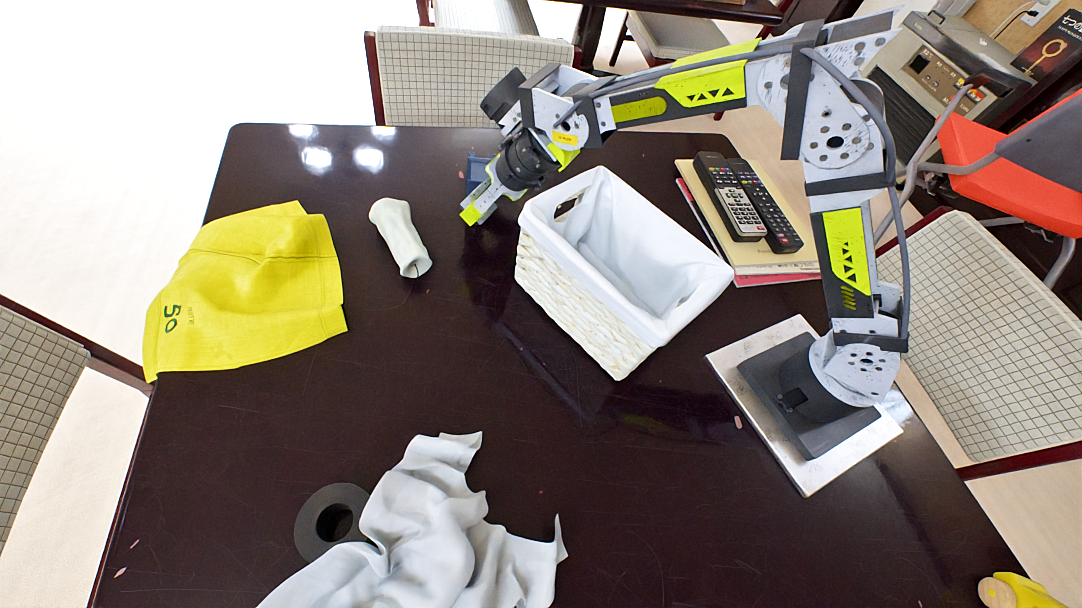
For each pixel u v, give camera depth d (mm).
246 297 529
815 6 2448
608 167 813
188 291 510
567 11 2508
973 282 762
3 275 1097
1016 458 712
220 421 460
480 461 480
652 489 494
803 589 461
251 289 529
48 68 1544
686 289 548
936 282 810
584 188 572
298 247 558
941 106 1817
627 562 448
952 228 787
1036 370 687
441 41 846
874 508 524
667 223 543
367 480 451
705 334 630
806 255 737
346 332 540
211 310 498
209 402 469
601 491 483
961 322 776
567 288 532
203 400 469
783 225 732
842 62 308
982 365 748
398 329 554
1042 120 1035
